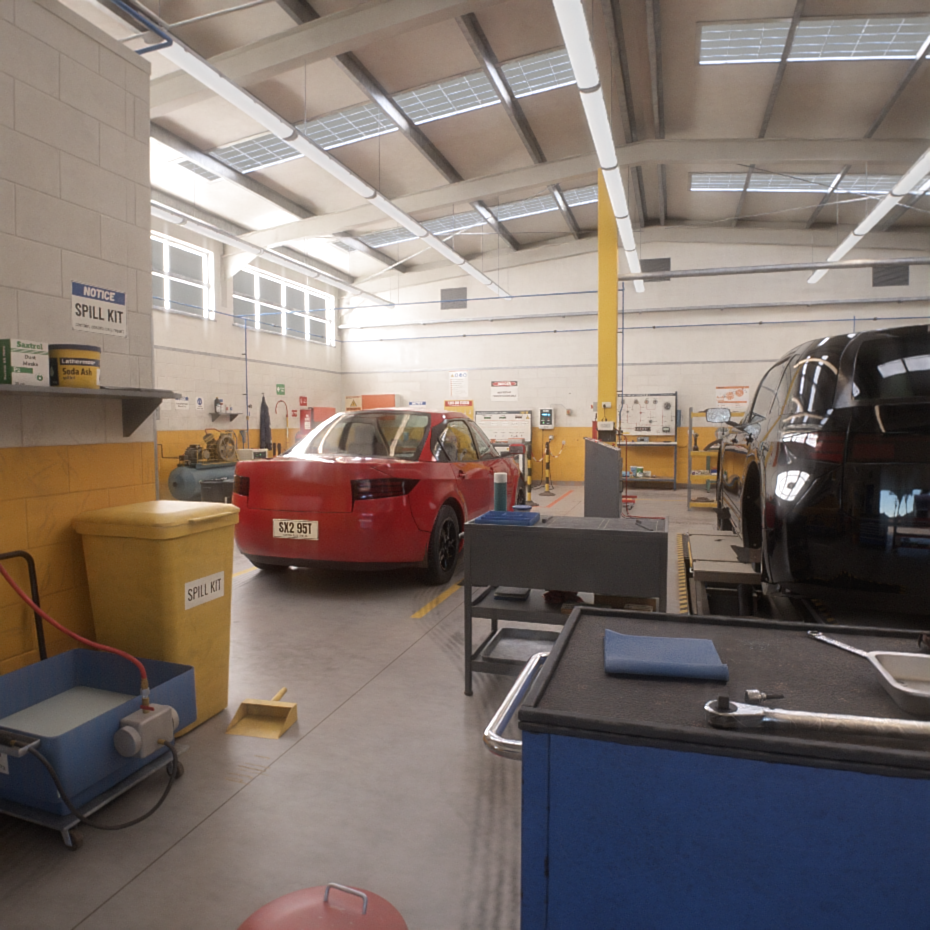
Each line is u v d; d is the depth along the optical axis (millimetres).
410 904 1682
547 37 6265
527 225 11997
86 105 2643
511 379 13428
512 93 7252
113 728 1962
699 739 717
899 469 2669
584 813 768
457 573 5525
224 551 2783
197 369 10169
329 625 4101
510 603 3154
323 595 4825
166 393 2797
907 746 692
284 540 4679
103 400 2785
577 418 13061
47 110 2470
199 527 2597
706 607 4977
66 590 2620
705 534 5671
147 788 2224
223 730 2671
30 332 2445
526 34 6185
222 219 10090
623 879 759
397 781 2290
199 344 10199
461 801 2164
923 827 654
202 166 7919
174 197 9047
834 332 11507
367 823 2041
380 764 2407
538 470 13383
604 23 6114
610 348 8722
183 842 1931
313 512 4580
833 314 11492
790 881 699
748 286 11904
